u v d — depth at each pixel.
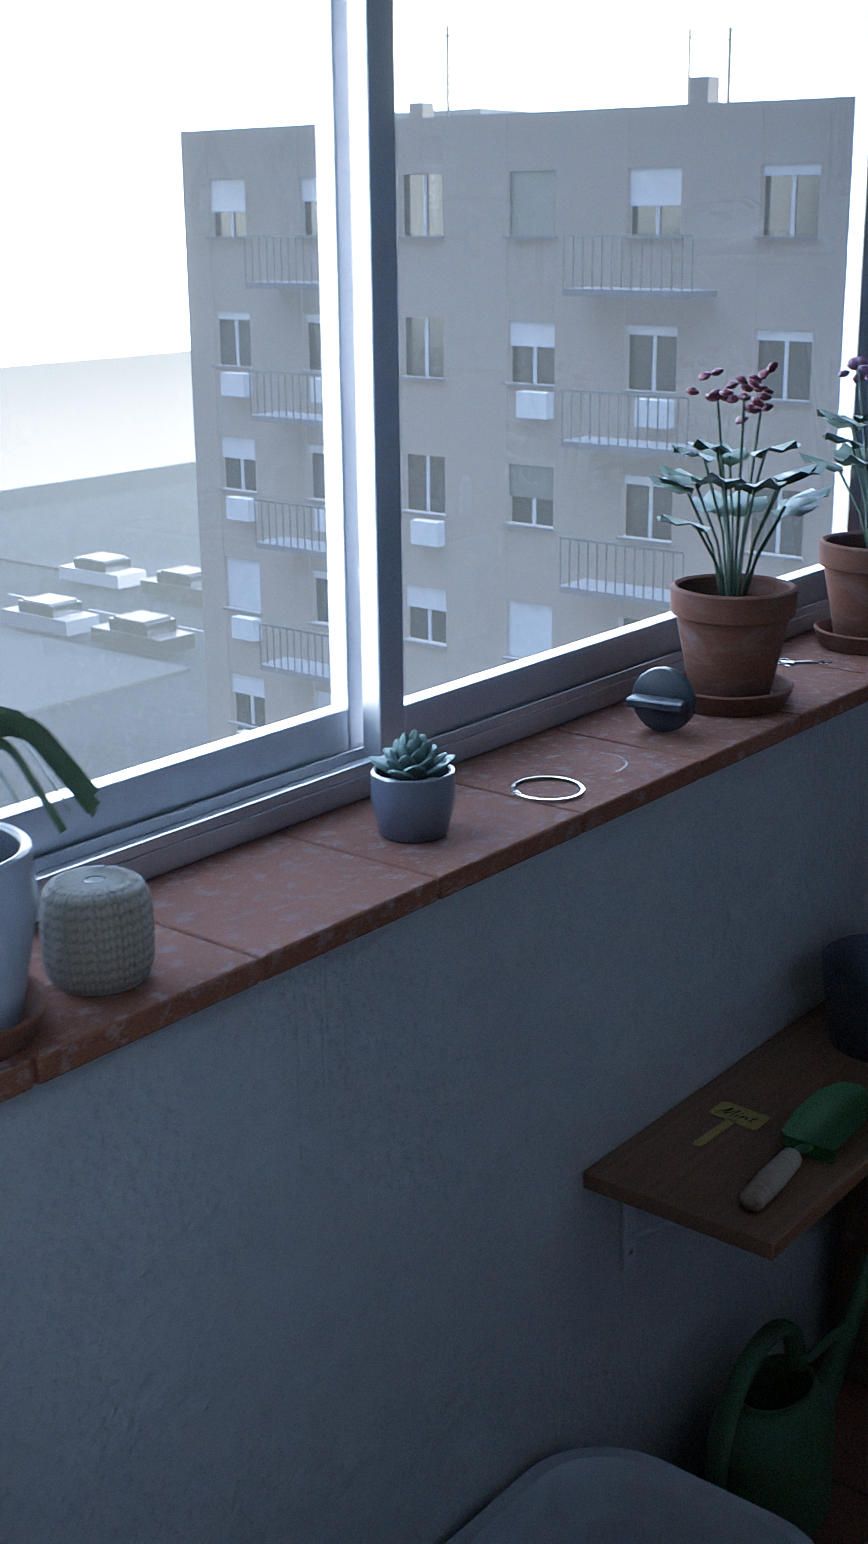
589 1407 1.962
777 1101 1.987
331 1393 1.575
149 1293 1.363
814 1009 2.217
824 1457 2.093
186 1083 1.352
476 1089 1.666
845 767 2.172
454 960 1.599
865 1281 2.258
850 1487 2.195
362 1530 1.654
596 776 1.625
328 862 1.415
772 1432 2.050
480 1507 1.816
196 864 1.413
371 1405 1.627
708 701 1.806
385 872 1.392
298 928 1.284
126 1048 1.295
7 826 1.119
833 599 2.077
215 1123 1.387
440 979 1.587
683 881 1.904
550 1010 1.742
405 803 1.435
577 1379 1.927
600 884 1.772
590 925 1.771
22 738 1.067
